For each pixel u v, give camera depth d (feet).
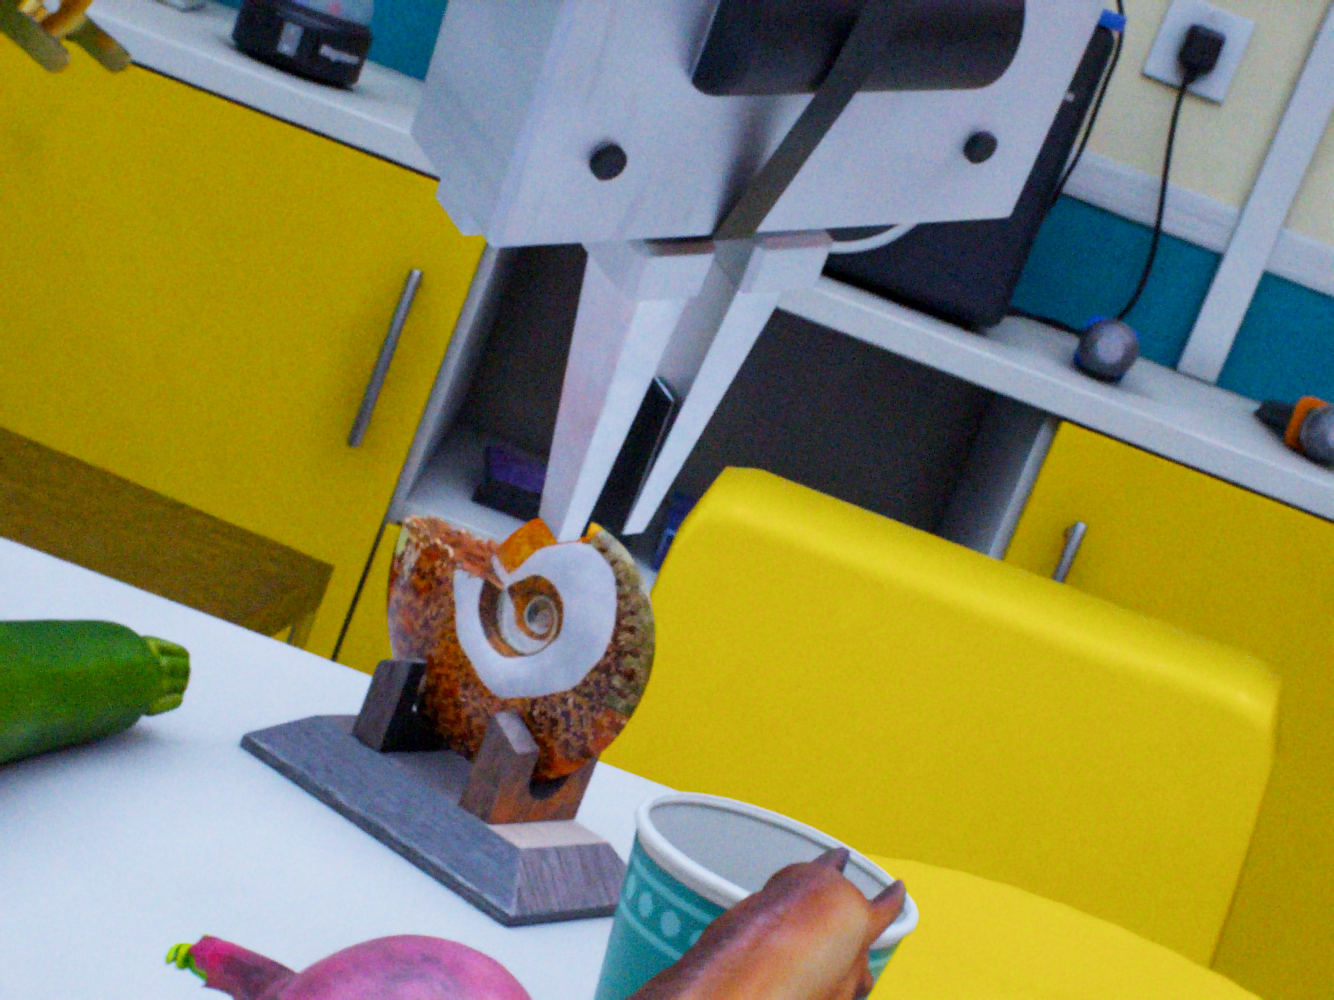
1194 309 9.585
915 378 9.613
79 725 2.803
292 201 8.125
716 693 4.637
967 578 4.686
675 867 2.375
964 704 4.676
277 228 8.142
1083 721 4.688
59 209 8.151
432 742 3.071
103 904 2.547
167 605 3.425
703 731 4.634
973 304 8.419
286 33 8.235
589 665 2.917
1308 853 8.408
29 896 2.506
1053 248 9.560
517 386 9.660
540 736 2.951
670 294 1.636
